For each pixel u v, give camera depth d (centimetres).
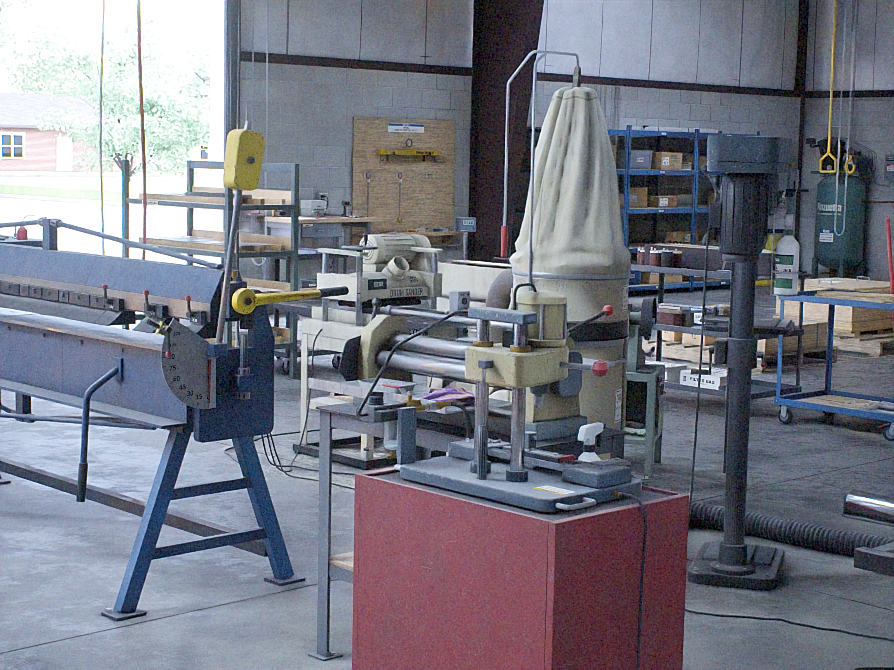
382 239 850.2
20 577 598.8
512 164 1674.9
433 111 1668.6
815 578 621.7
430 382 922.3
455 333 849.0
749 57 2062.1
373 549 383.9
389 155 1629.7
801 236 2145.0
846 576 625.6
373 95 1610.0
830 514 733.6
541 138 684.5
